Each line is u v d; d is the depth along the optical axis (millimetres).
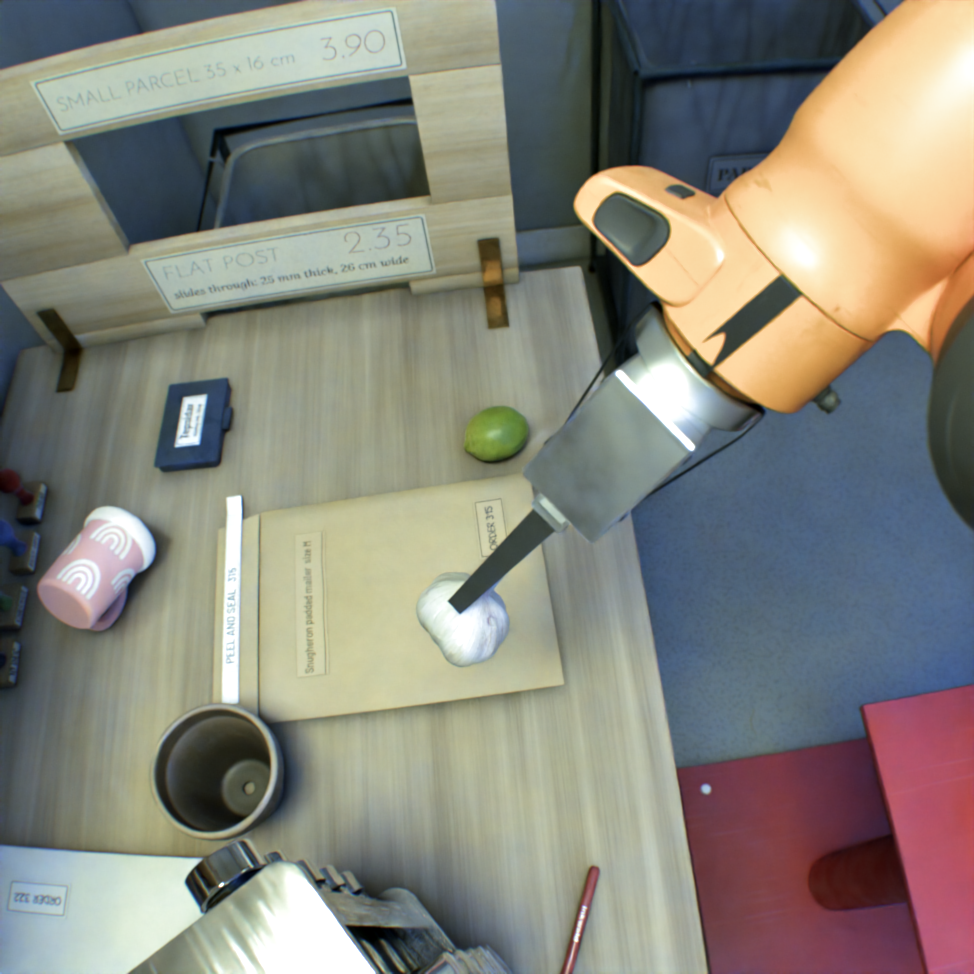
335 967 363
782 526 1790
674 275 312
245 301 985
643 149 1460
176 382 976
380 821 706
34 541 867
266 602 805
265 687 761
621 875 666
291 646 776
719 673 1644
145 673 794
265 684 763
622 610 784
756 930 1384
